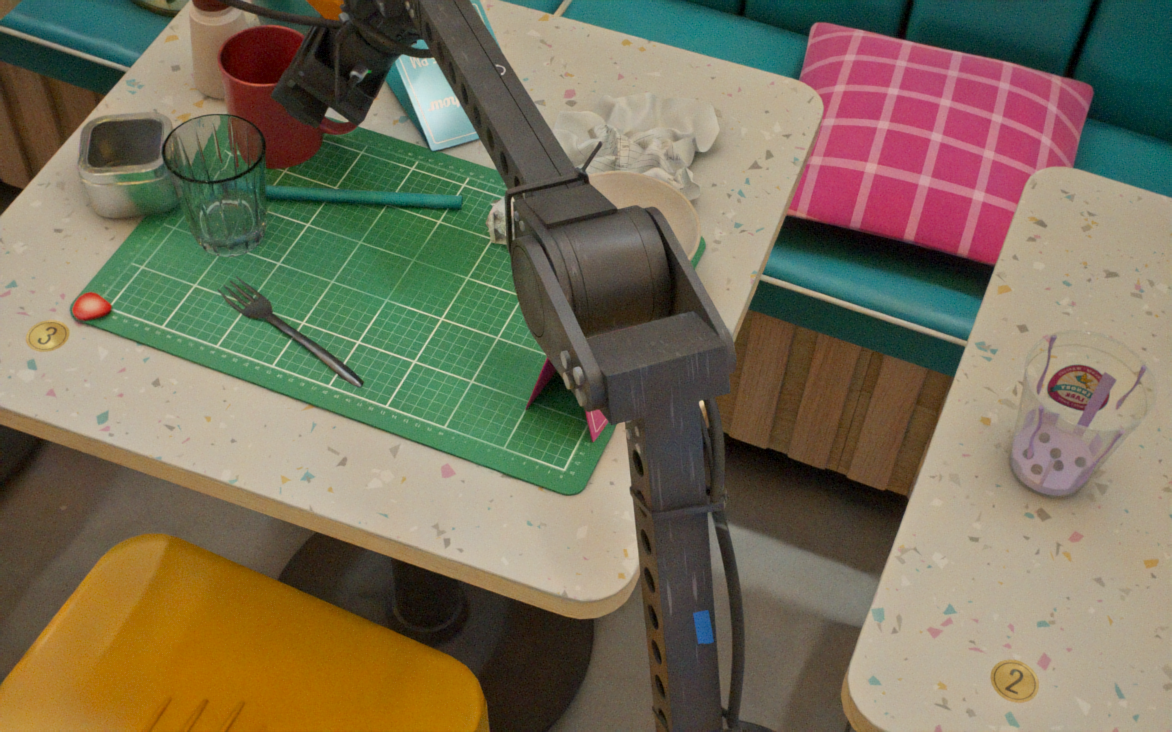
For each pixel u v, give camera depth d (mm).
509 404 1206
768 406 1931
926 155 1699
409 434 1183
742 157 1402
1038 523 1163
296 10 1432
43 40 1927
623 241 849
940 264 1745
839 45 1844
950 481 1183
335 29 1243
